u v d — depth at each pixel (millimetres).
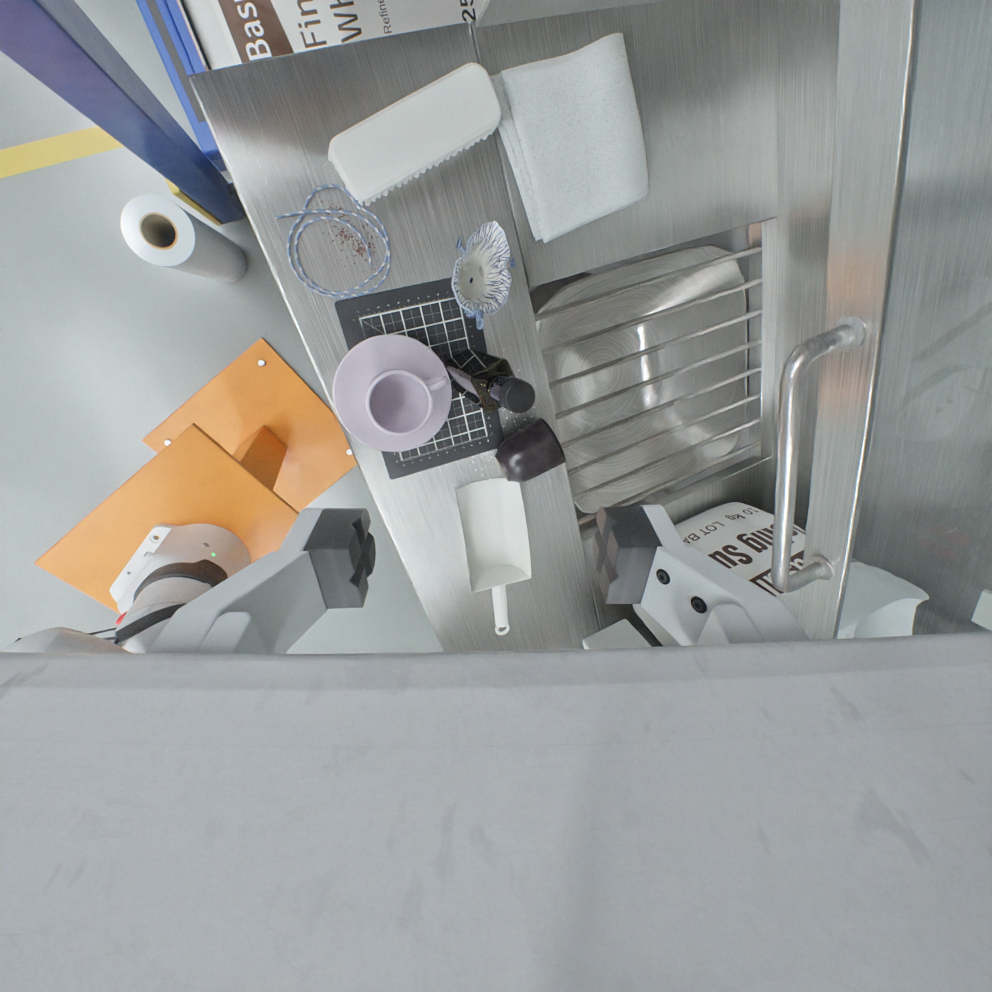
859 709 52
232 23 704
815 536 292
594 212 557
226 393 1255
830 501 271
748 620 73
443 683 54
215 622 71
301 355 1295
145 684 53
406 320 546
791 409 223
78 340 1101
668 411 934
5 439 1124
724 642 71
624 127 508
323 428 1384
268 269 1186
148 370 1179
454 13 800
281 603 85
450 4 790
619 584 97
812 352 211
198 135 926
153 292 1118
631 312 859
